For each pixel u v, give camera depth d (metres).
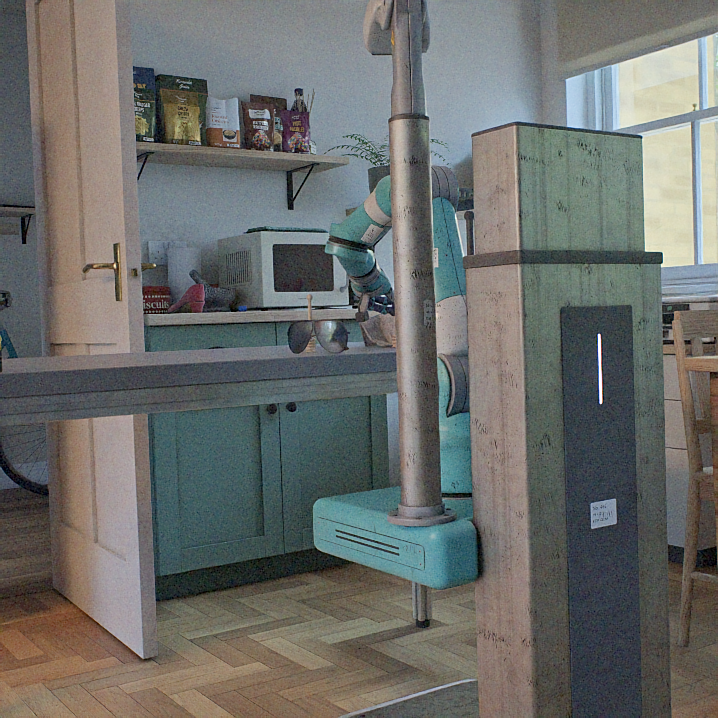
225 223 3.640
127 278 2.517
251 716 2.174
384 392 1.749
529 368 1.167
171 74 3.517
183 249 3.391
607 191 1.257
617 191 1.268
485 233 1.225
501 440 1.200
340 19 3.905
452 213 1.484
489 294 1.205
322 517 1.420
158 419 3.050
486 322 1.212
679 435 3.261
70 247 2.981
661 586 1.302
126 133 2.511
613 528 1.246
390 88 4.042
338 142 3.906
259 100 3.655
